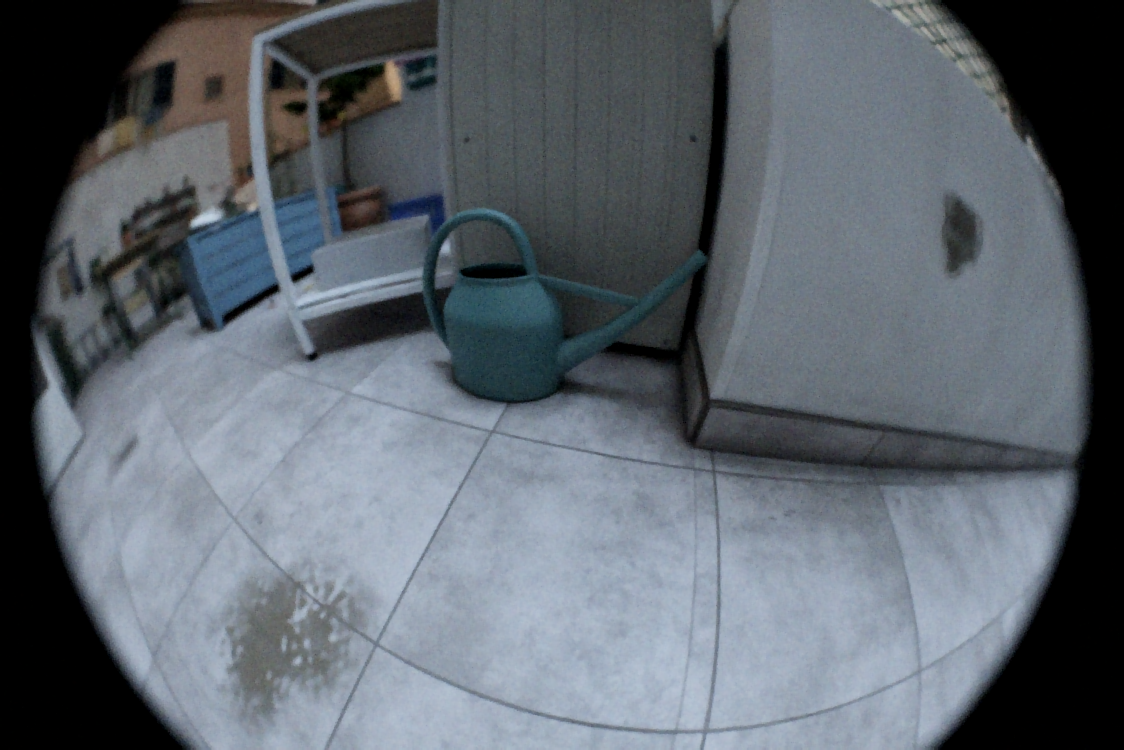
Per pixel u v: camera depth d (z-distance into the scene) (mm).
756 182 251
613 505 363
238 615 164
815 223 234
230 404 480
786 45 131
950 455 279
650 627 238
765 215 248
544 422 484
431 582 274
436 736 135
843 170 188
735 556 292
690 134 370
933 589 147
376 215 1754
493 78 375
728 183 356
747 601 244
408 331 736
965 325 187
